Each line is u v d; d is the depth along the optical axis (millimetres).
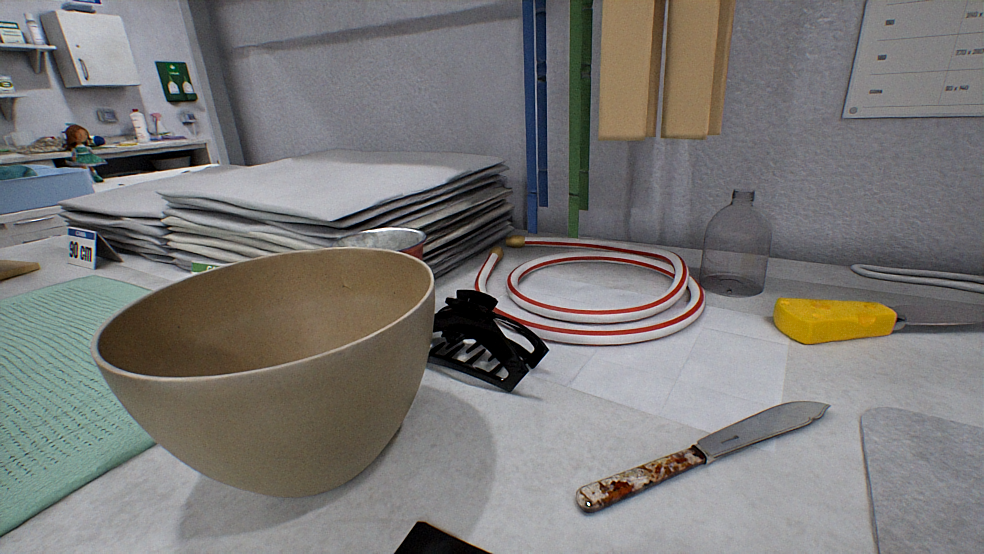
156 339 283
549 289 561
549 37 702
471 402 360
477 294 391
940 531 236
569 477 285
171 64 4156
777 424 313
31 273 713
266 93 1075
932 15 488
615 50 411
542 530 251
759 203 633
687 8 376
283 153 1117
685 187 675
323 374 207
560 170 766
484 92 789
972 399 336
